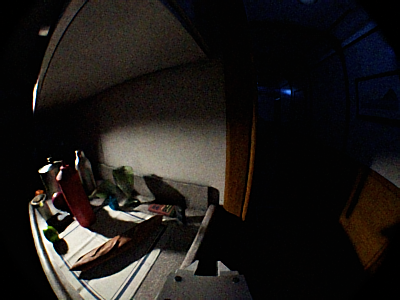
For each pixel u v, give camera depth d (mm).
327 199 822
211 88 316
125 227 309
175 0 96
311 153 1328
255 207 1537
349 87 499
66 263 116
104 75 282
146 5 85
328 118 916
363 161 406
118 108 443
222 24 247
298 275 479
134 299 107
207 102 329
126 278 152
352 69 393
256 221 1286
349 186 534
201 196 389
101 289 102
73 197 242
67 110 605
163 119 385
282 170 2497
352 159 542
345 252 294
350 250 255
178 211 345
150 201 454
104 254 178
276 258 742
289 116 2198
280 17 525
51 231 153
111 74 291
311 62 1008
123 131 460
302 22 475
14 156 484
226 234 410
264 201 1626
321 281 296
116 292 109
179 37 177
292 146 2062
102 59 190
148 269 188
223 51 275
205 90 322
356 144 499
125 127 450
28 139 725
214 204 392
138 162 469
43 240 129
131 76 353
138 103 403
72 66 161
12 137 429
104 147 538
